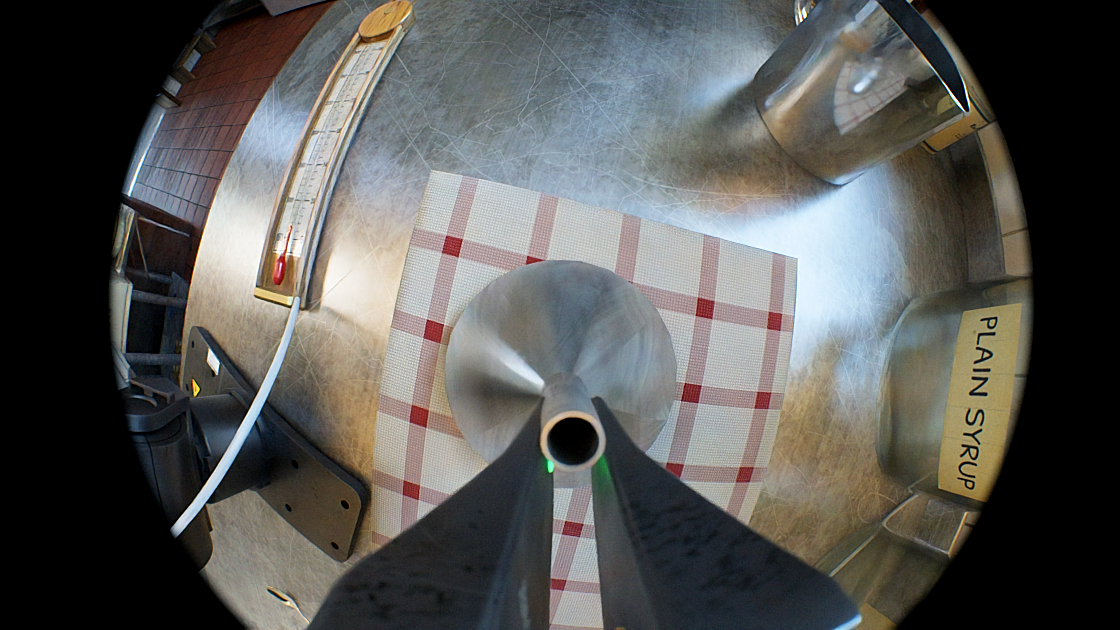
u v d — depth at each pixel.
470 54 0.198
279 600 0.138
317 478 0.154
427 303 0.179
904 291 0.196
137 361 0.389
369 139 0.189
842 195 0.200
